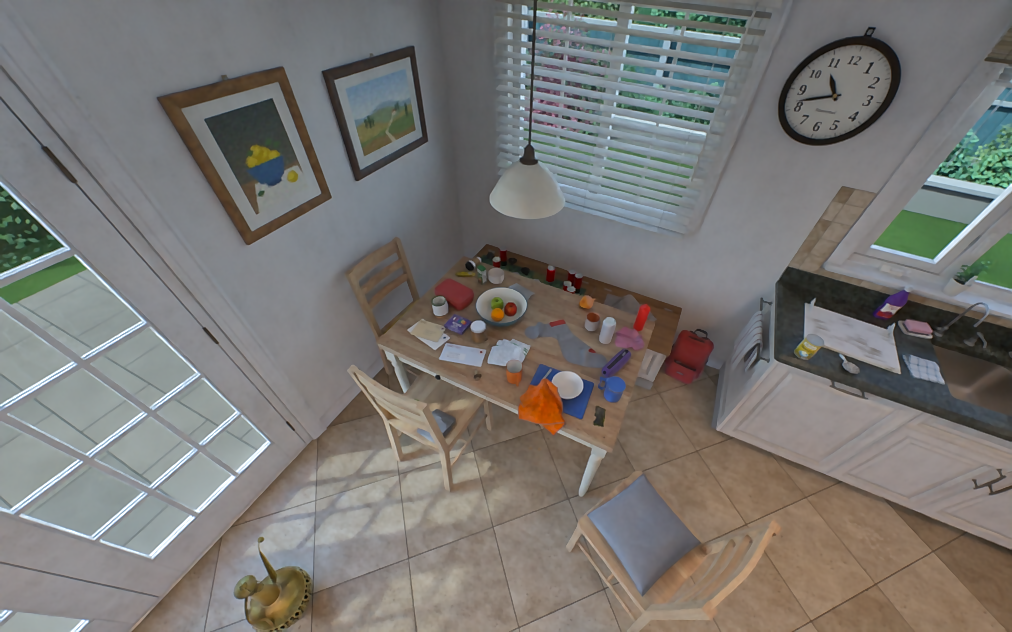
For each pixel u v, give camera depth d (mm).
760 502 2227
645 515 1637
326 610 1793
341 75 1696
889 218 1884
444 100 2404
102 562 1503
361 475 2230
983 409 1667
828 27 1505
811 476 2349
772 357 1943
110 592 1571
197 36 1220
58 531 1342
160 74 1171
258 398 1905
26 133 982
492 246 3091
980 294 1916
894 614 1881
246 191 1507
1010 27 1307
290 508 2092
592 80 1920
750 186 1995
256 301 1714
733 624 1825
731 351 2749
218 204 1440
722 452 2432
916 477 1982
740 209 2091
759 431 2268
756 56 1639
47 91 976
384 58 1865
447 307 2105
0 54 898
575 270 2679
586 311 2193
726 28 1566
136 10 1081
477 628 1772
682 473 2325
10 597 1278
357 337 2422
